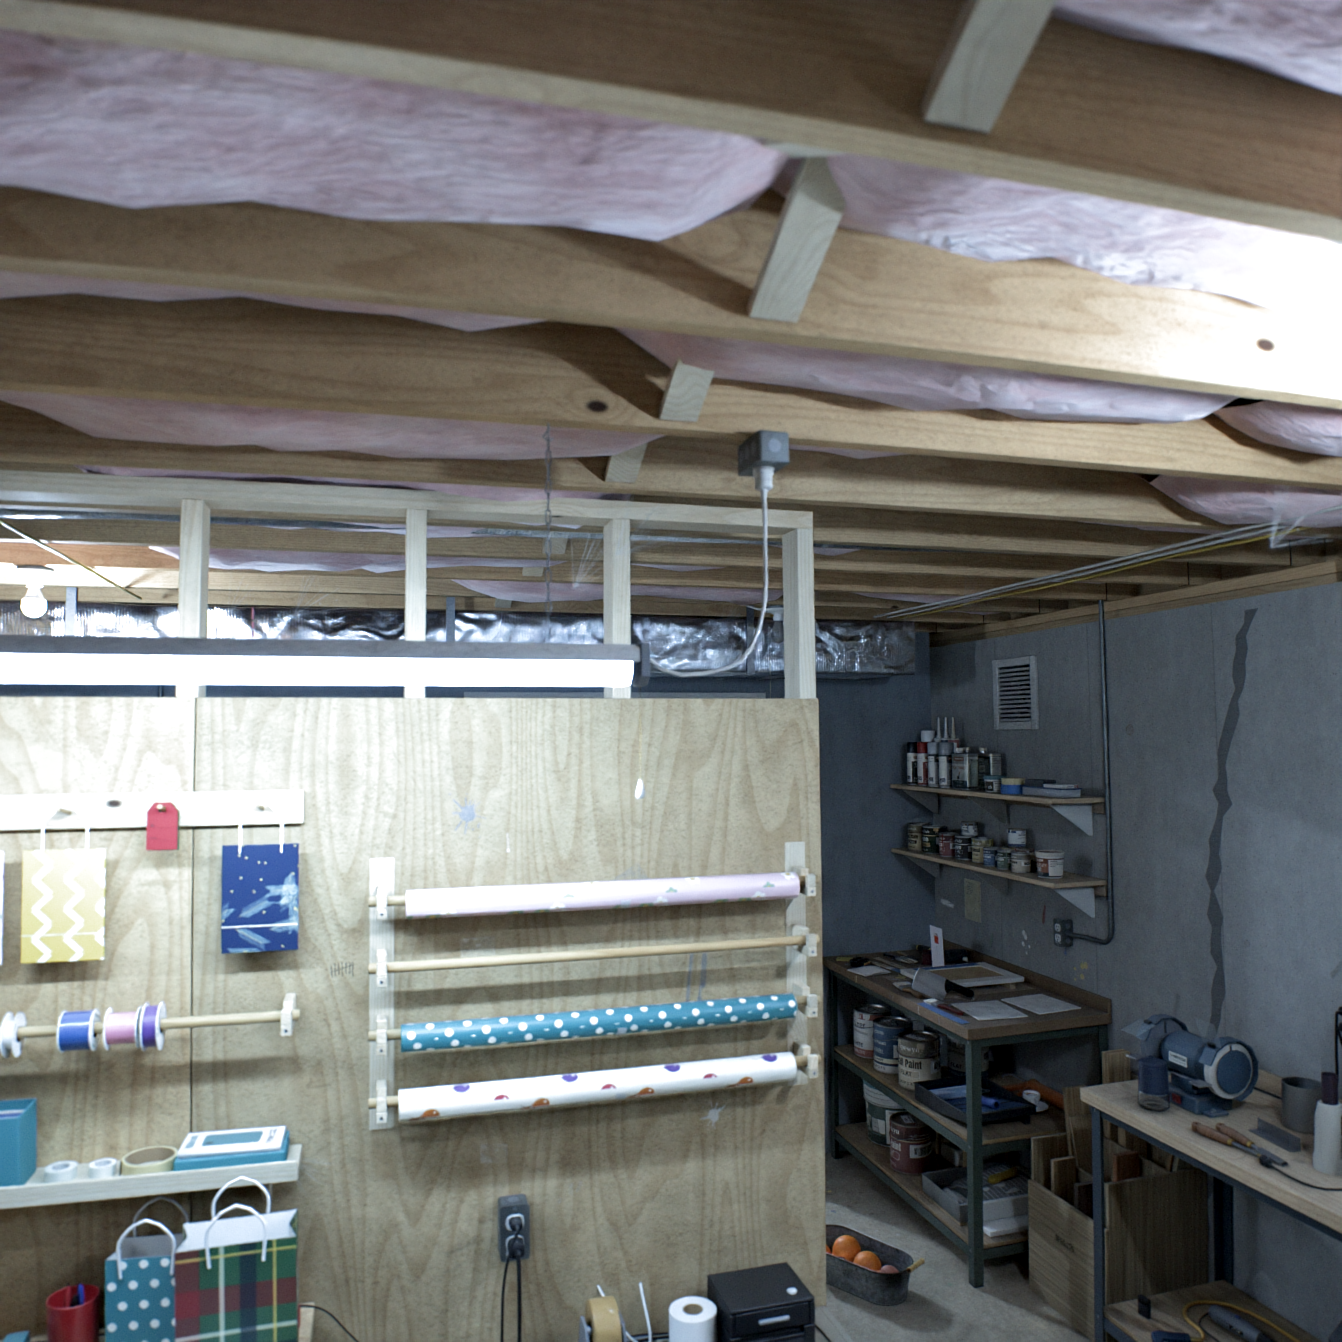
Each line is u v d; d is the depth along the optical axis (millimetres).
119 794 1765
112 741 1783
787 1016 2009
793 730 2141
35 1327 1685
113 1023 1668
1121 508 2308
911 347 1258
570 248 1143
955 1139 3590
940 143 815
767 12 777
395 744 1917
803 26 784
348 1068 1856
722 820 2085
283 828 1853
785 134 803
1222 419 1886
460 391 1504
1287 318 1431
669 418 1584
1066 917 3902
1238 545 2906
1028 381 1483
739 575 3342
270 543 2565
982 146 823
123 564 2834
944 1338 3155
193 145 862
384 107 850
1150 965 3462
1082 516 2277
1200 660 3267
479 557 2738
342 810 1883
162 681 1369
